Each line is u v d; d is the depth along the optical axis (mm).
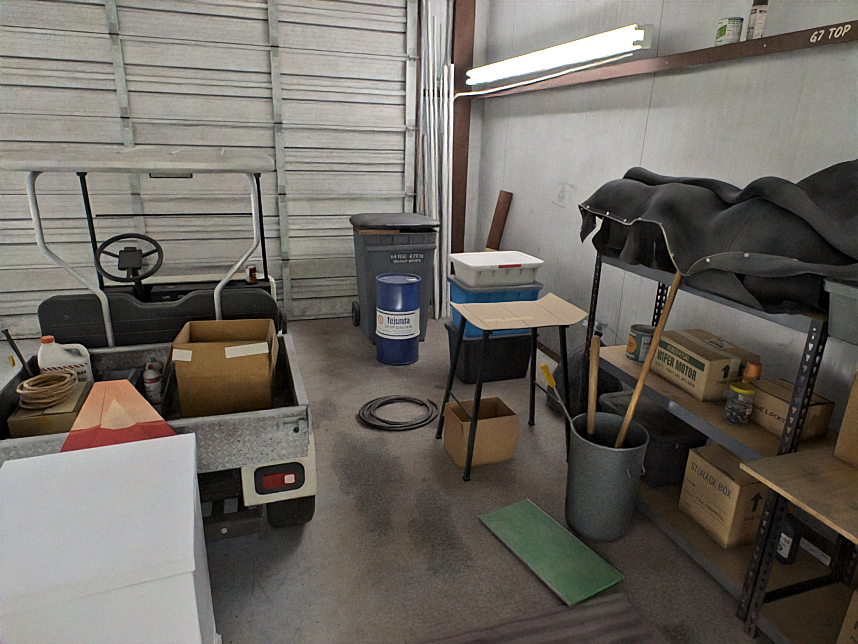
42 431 2065
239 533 2145
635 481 2459
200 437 1906
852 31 2058
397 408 3742
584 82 4017
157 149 2760
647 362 2384
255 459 1996
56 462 1519
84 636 1173
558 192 4426
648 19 3342
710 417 2273
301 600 2167
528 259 4096
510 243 5305
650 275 2485
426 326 4975
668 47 3214
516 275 3982
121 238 3277
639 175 2490
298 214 5193
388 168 5321
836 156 2346
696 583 2311
